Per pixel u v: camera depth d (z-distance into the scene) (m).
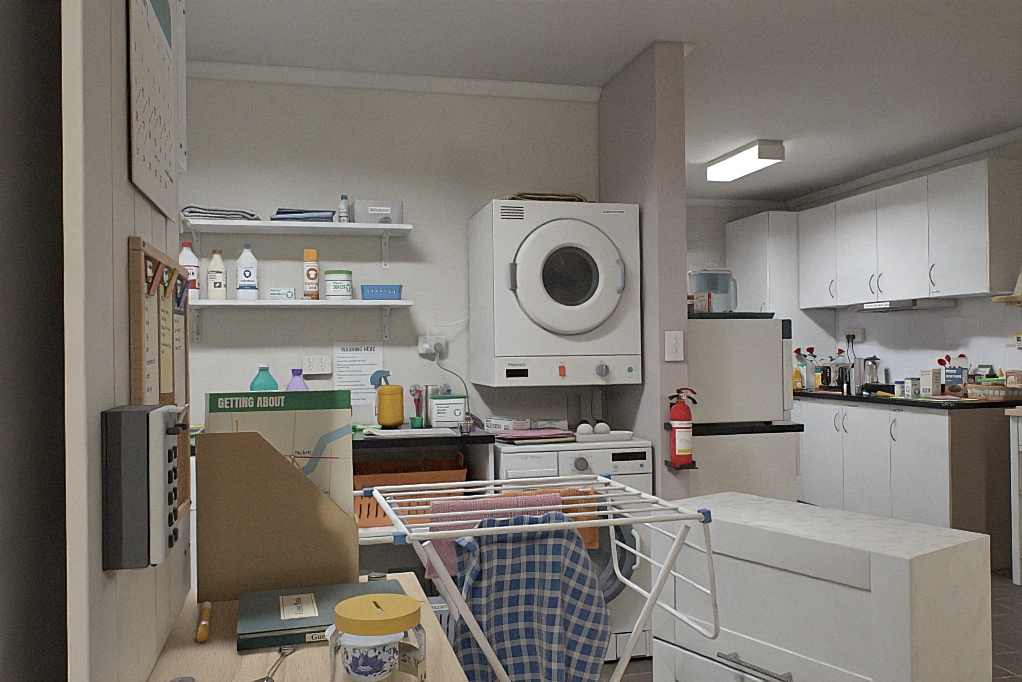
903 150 5.002
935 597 1.781
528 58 3.339
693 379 3.317
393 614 0.734
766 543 2.022
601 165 3.739
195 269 3.232
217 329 3.379
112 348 0.738
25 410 0.741
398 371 3.550
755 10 2.891
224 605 1.145
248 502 1.174
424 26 2.996
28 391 0.750
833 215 5.671
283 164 3.446
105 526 0.692
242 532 1.172
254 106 3.420
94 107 0.683
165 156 1.000
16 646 0.711
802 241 6.026
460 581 1.454
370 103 3.532
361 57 3.304
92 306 0.669
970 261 4.513
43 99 0.803
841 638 1.863
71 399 0.645
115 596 0.738
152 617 0.915
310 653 0.959
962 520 4.339
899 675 1.744
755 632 2.059
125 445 0.696
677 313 3.173
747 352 3.374
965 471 4.345
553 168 3.721
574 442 3.174
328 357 3.449
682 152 3.183
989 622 1.916
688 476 3.178
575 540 1.519
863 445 5.002
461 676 0.885
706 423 3.466
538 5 2.826
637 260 3.273
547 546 1.483
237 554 1.170
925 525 2.032
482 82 3.596
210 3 2.776
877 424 4.878
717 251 6.601
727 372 3.352
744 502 2.363
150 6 0.915
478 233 3.405
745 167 4.896
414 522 3.070
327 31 3.031
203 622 1.036
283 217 3.221
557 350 3.193
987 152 4.785
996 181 4.407
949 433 4.334
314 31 3.030
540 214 3.182
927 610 1.762
